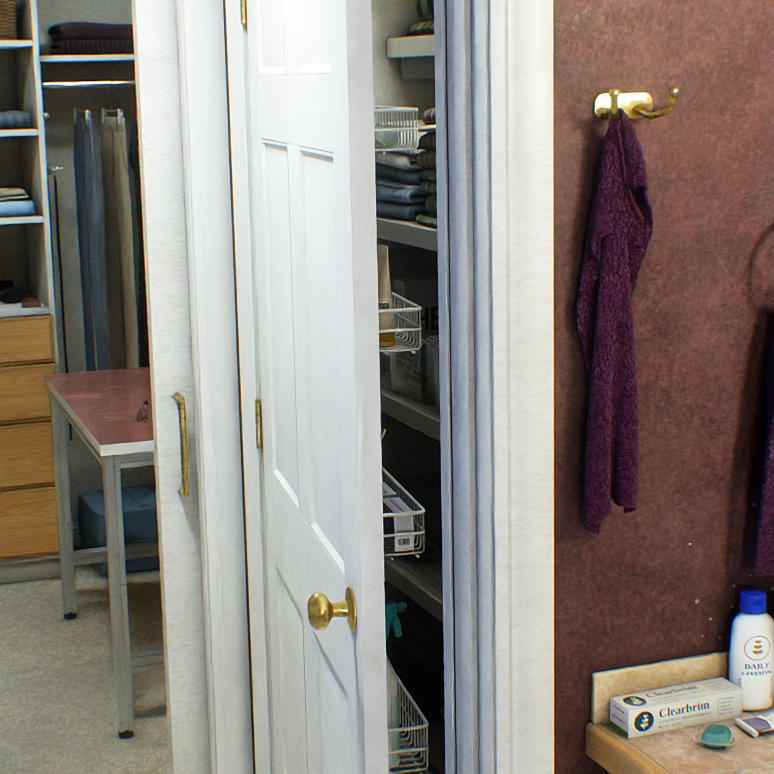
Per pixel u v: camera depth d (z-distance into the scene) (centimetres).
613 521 218.9
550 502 213.3
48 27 568.7
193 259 316.6
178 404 321.0
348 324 221.5
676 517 222.4
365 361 219.2
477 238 207.5
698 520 223.8
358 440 221.1
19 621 519.3
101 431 423.6
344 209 219.1
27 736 427.3
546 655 217.0
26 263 580.0
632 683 222.9
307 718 278.3
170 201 317.4
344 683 241.8
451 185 213.8
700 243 216.3
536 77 202.0
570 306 210.8
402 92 326.5
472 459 214.0
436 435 287.5
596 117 207.5
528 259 205.9
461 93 205.5
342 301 224.6
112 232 565.1
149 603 534.5
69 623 516.3
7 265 577.7
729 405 222.5
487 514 212.3
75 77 575.1
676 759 210.7
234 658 332.8
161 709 443.8
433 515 345.4
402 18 323.8
